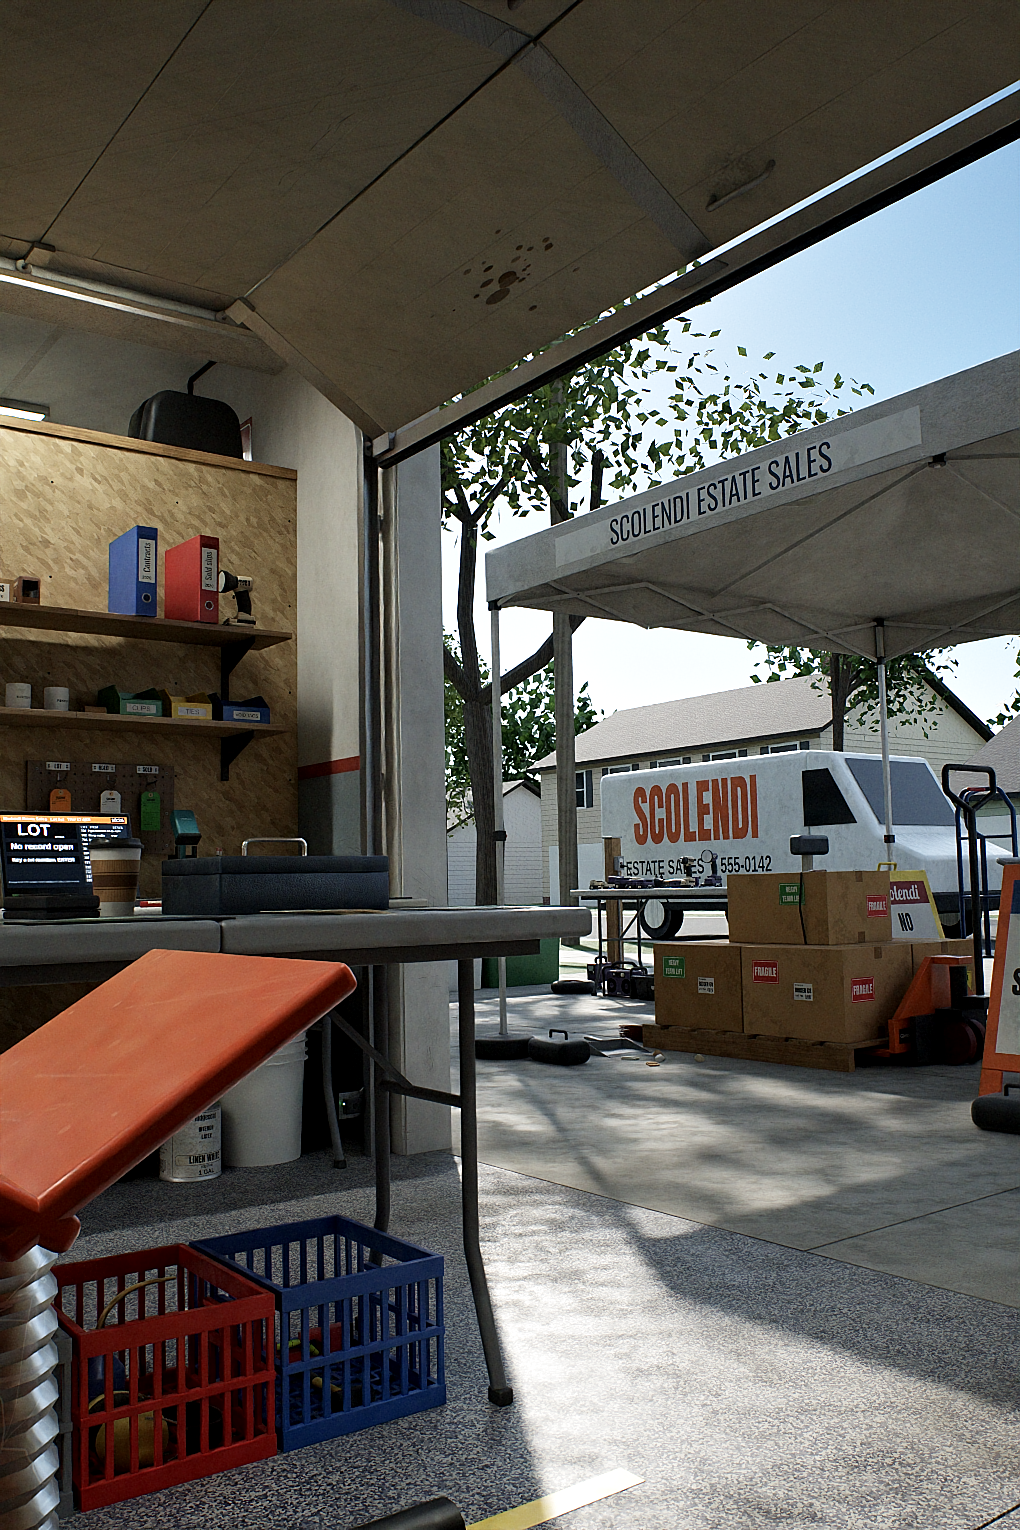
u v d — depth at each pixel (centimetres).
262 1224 293.4
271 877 194.8
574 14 237.3
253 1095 356.9
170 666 407.8
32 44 242.1
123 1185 334.8
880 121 230.0
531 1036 579.7
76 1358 160.6
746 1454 168.8
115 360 502.4
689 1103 443.8
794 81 230.4
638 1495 158.0
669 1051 582.9
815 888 558.1
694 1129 396.6
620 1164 349.4
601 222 277.4
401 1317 185.2
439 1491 160.3
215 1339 185.8
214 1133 343.6
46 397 537.8
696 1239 273.5
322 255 323.9
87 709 368.6
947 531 667.3
